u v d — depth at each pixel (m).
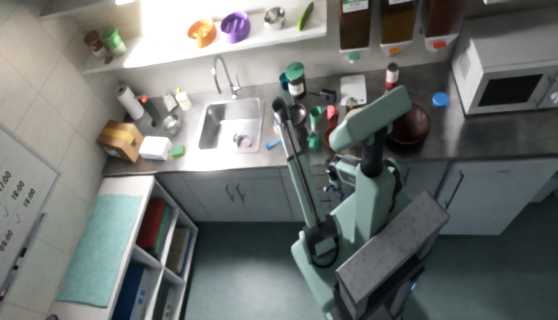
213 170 1.905
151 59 1.809
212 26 1.724
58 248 1.800
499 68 1.403
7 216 1.521
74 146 1.929
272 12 1.676
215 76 1.826
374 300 1.125
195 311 2.411
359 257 0.957
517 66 1.384
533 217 2.136
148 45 1.887
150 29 1.936
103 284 1.710
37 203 1.673
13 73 1.579
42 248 1.705
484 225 2.015
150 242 2.053
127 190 2.025
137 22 1.909
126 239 1.822
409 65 1.906
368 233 1.013
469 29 1.564
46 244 1.728
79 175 1.959
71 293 1.732
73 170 1.917
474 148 1.528
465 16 1.634
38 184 1.682
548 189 2.035
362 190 0.889
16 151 1.572
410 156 1.595
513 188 1.669
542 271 1.968
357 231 1.125
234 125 2.271
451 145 1.567
